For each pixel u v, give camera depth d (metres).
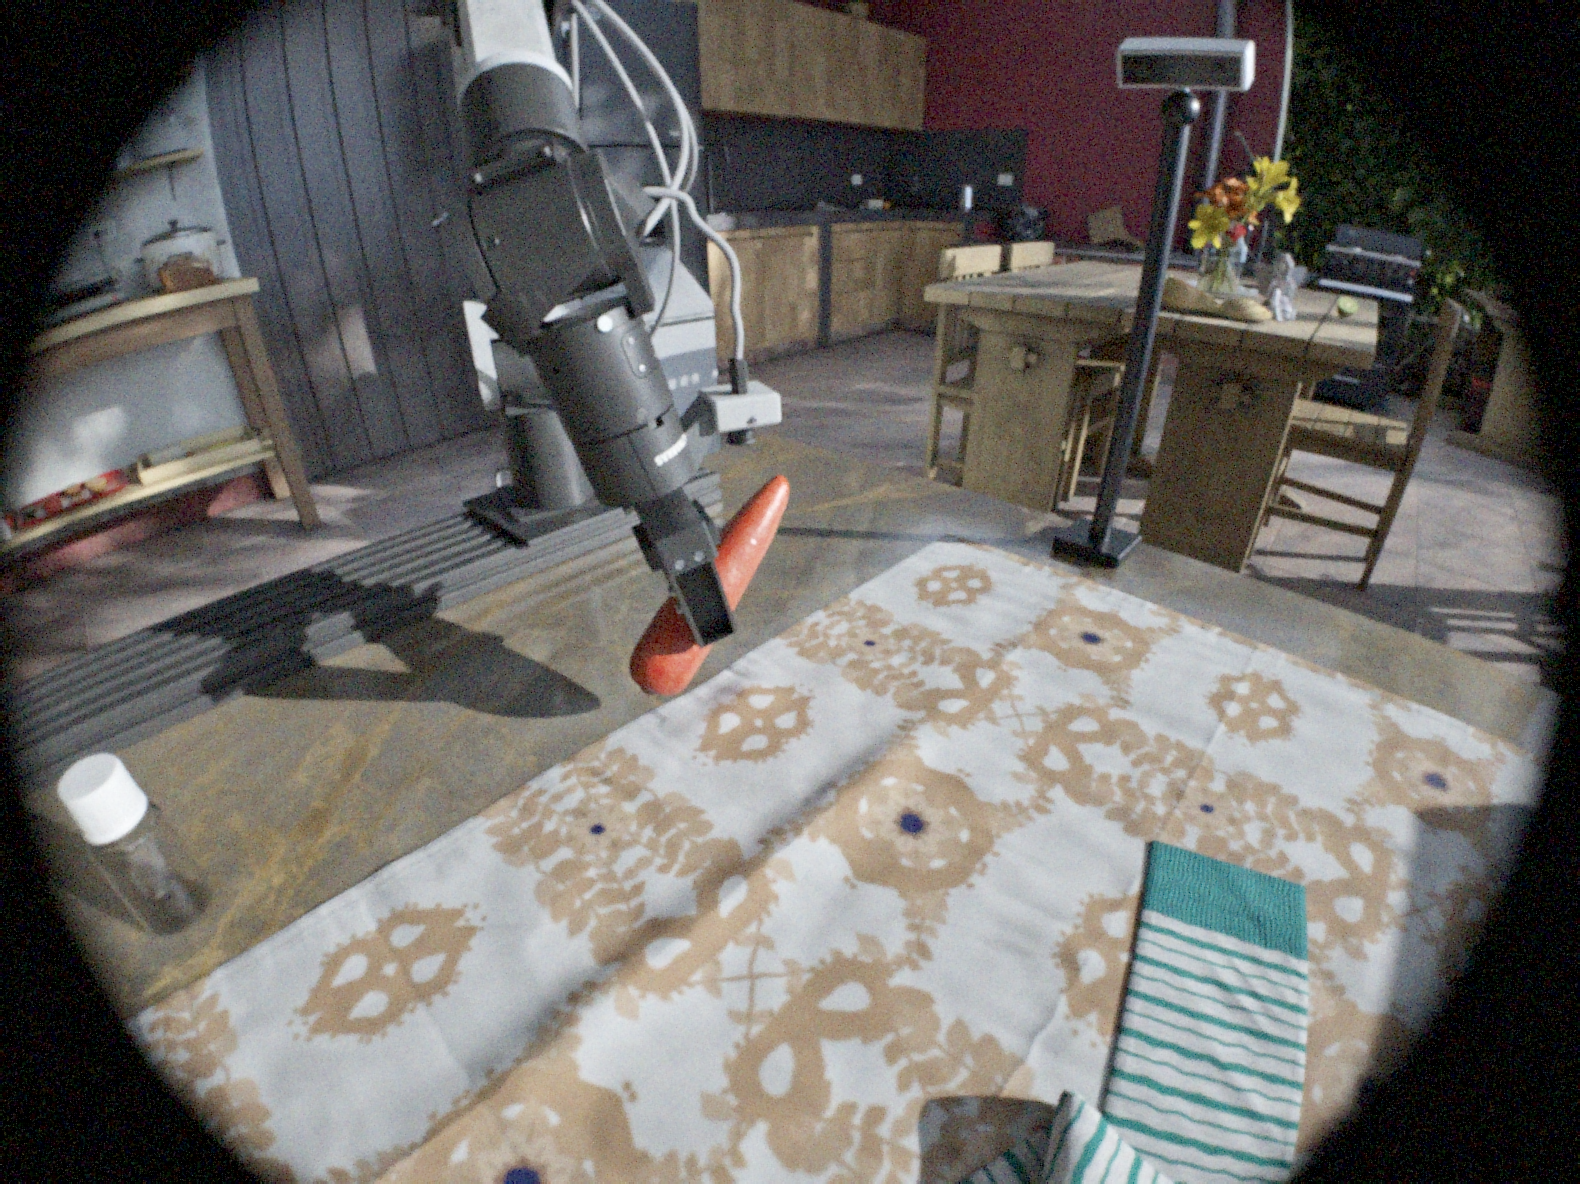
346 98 2.378
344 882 0.317
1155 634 0.490
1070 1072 0.240
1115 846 0.331
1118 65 0.435
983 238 4.882
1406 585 1.914
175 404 2.305
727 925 0.298
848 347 4.884
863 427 3.252
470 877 0.322
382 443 2.993
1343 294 3.411
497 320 0.296
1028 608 0.524
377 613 0.496
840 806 0.351
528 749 0.401
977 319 1.868
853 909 0.307
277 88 2.193
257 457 2.222
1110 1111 0.225
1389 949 0.266
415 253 2.809
